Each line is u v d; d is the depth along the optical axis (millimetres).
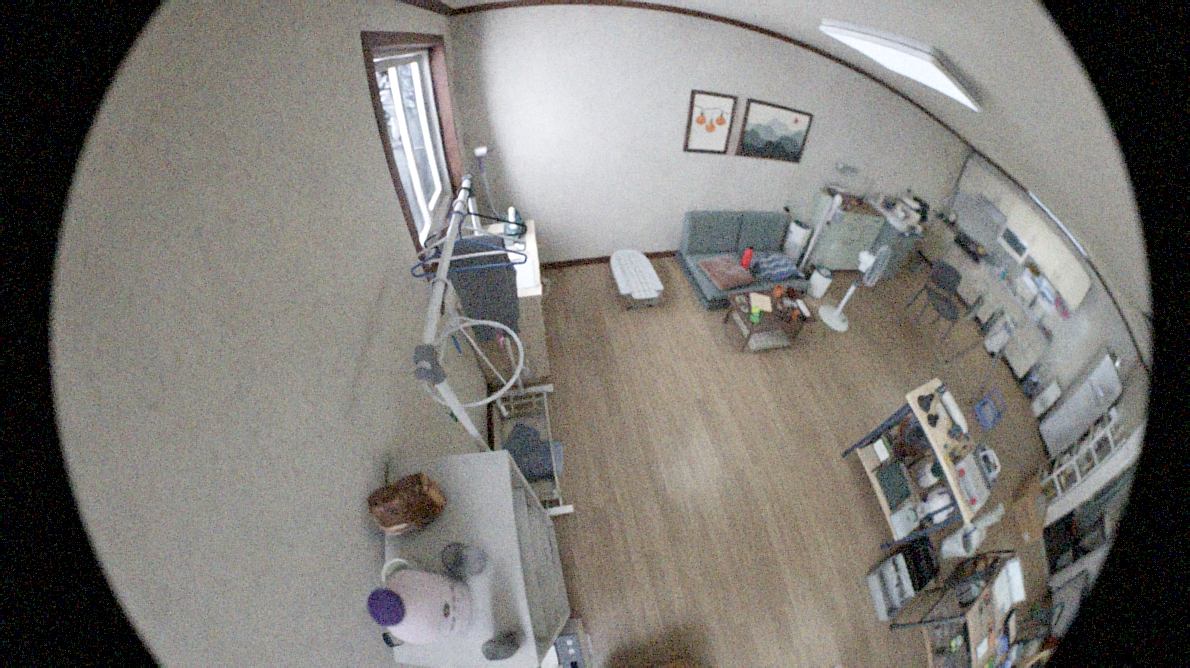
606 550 1562
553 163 2334
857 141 2458
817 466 1849
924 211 2893
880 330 2724
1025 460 1437
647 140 2323
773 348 2529
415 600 333
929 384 1352
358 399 626
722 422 2093
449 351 1424
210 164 190
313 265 495
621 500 1755
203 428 194
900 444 1833
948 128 2184
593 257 3107
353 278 659
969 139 1893
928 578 1074
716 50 1789
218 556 144
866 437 1657
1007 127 508
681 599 1371
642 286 2644
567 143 2233
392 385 815
